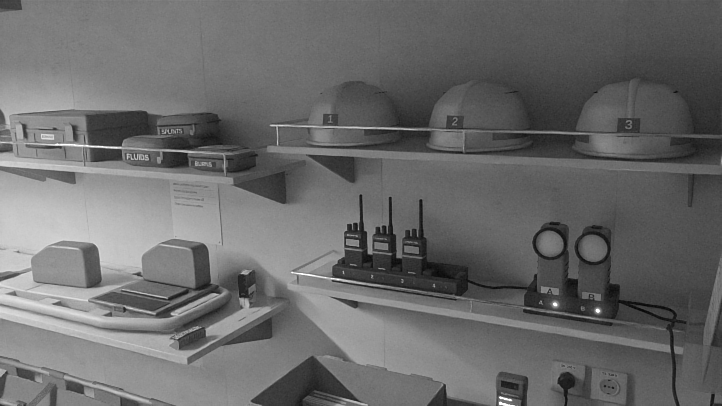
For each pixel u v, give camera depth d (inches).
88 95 91.46
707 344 40.67
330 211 76.21
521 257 66.39
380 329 76.15
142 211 90.92
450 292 63.33
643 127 48.60
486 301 59.15
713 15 54.45
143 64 85.47
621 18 57.76
